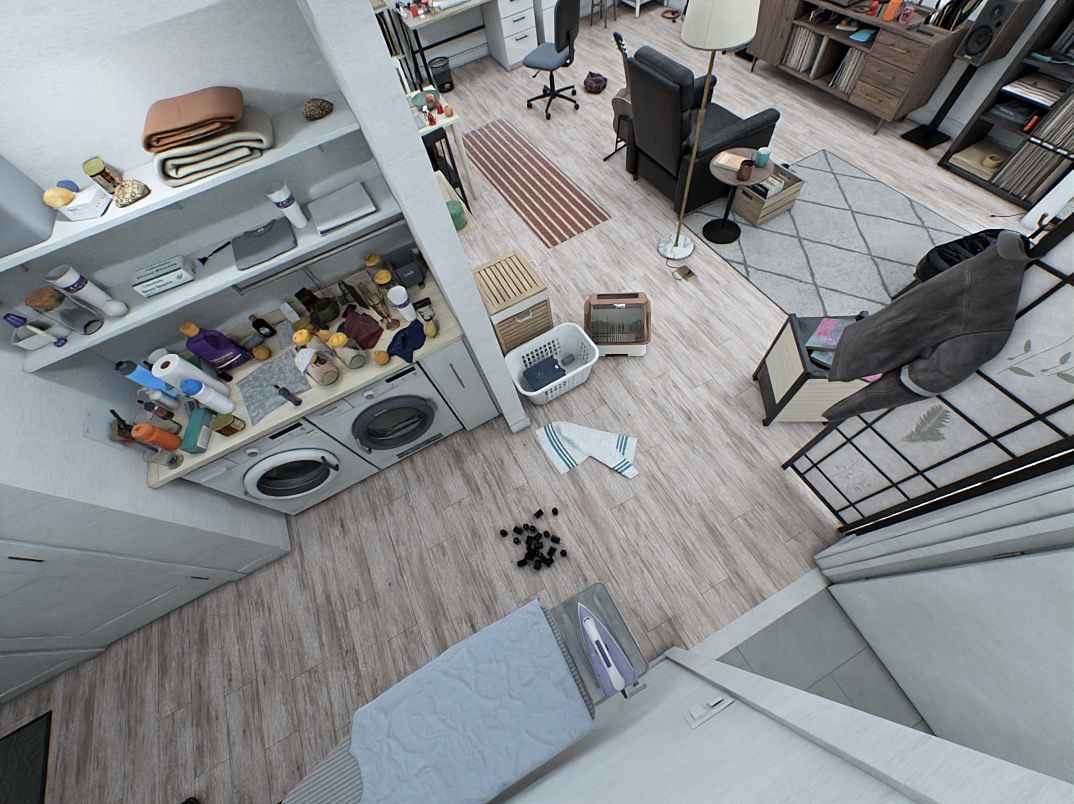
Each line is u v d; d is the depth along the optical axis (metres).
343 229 1.700
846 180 3.451
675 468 2.452
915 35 3.099
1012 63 2.783
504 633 1.357
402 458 2.684
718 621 2.050
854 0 3.401
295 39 1.416
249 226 1.784
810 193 3.430
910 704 1.807
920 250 3.000
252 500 2.277
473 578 2.294
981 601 1.267
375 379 1.936
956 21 3.010
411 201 1.229
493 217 3.809
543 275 3.366
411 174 1.170
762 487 2.337
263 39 1.381
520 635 1.351
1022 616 1.164
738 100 4.229
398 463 2.700
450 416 2.567
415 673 1.346
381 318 2.095
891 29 3.205
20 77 1.210
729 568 2.159
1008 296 1.051
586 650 1.317
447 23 5.037
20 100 1.242
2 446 1.351
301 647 2.233
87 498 1.524
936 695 1.634
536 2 4.921
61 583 1.794
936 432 1.438
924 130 3.610
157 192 1.367
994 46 2.911
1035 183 2.967
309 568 2.437
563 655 1.316
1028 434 1.189
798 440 2.441
